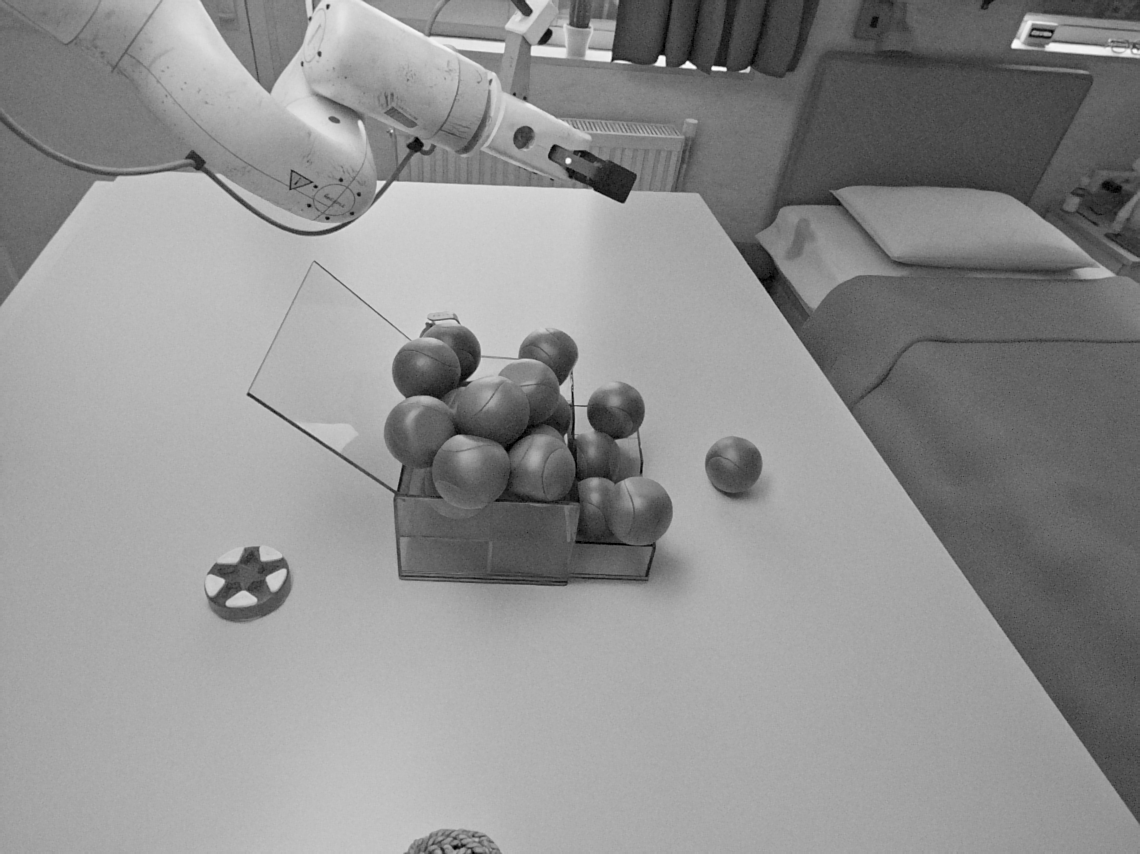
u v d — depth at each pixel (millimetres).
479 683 687
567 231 1423
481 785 618
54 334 1004
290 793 597
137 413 907
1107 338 1860
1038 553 1341
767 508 907
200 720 633
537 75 2040
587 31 2002
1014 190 2474
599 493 778
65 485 809
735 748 668
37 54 1838
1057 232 2141
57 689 640
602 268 1326
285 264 1210
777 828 620
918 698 730
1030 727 721
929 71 2160
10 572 721
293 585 745
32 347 978
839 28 2093
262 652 686
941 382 1641
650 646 739
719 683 716
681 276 1338
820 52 2127
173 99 505
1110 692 1203
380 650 701
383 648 703
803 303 2211
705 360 1139
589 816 609
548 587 779
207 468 851
